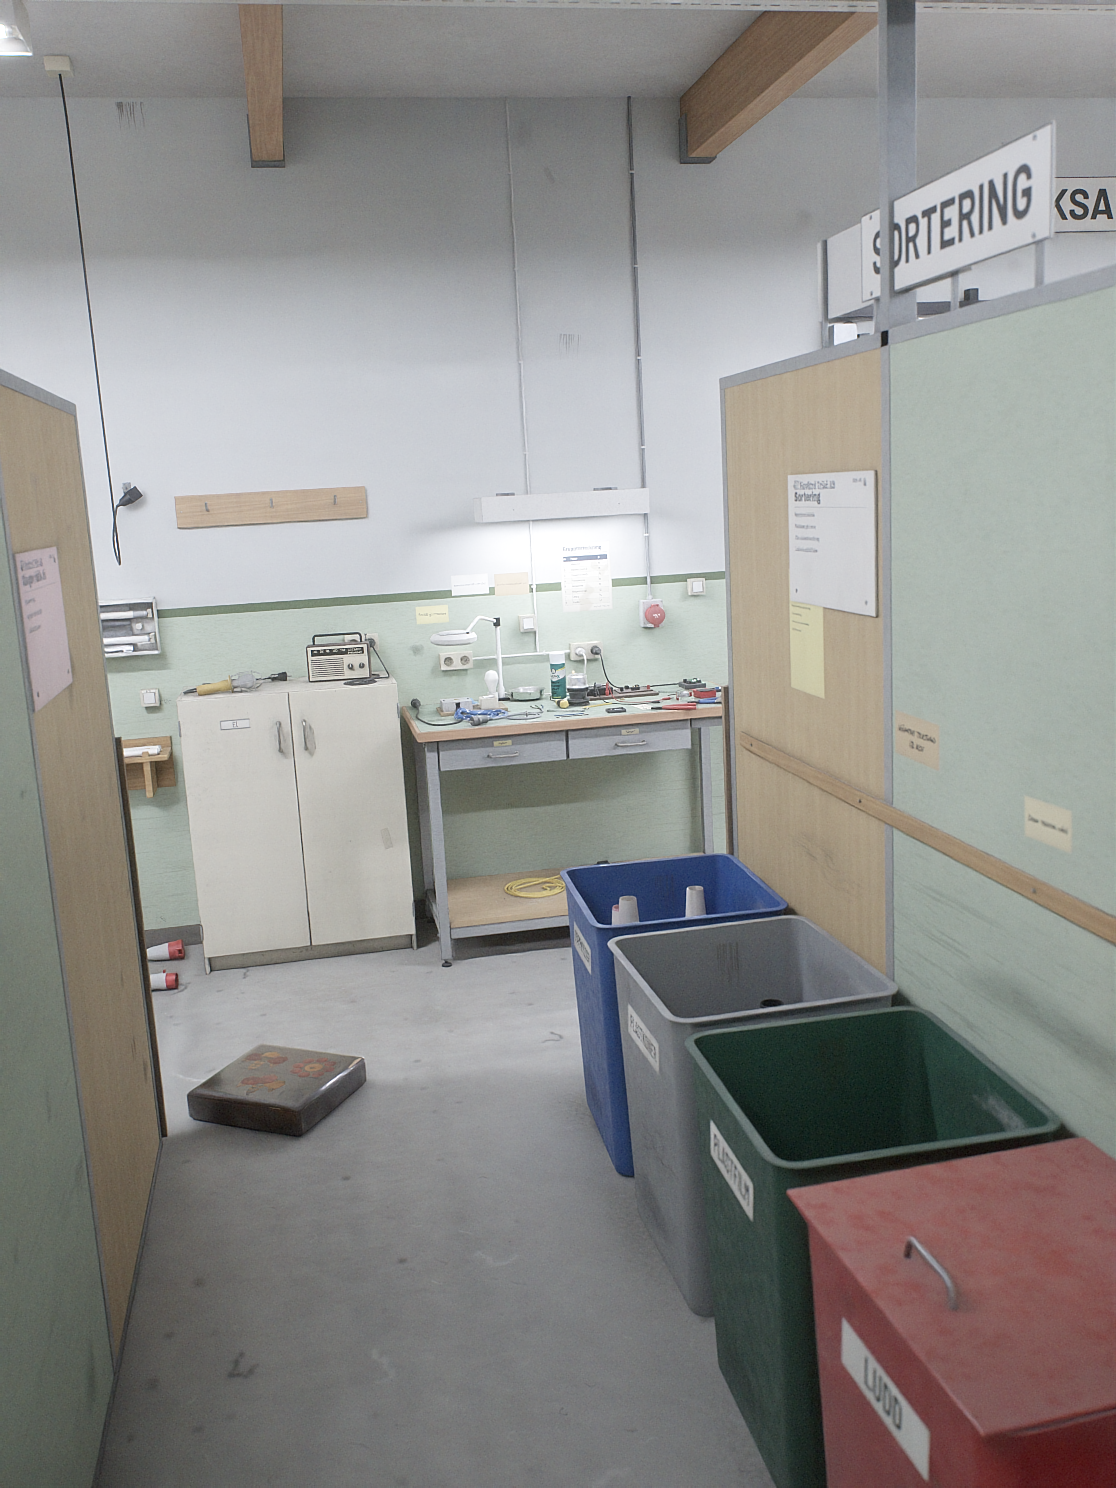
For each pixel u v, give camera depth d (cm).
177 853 528.9
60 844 260.5
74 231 483.0
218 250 493.7
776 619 335.6
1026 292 212.0
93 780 307.3
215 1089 380.1
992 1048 245.3
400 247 506.2
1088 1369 154.0
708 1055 256.2
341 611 525.3
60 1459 213.9
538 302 519.8
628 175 518.2
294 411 508.8
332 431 512.9
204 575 512.7
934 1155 209.8
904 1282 172.4
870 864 292.1
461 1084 395.5
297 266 500.1
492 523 531.1
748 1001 321.5
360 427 514.7
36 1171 215.3
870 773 287.8
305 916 502.2
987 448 228.3
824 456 297.0
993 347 223.5
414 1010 454.5
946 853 253.4
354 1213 327.2
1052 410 208.1
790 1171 206.2
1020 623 222.9
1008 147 215.6
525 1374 264.1
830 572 297.6
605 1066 335.7
